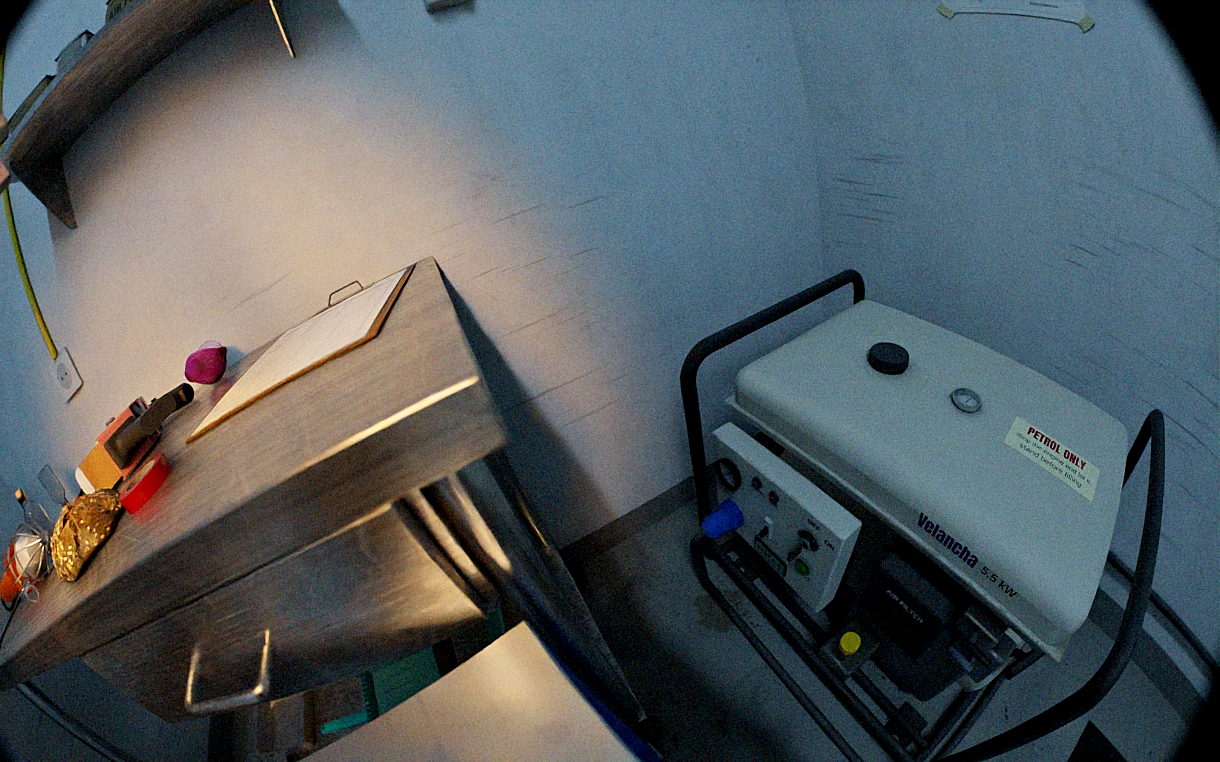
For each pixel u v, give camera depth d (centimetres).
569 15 48.7
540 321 72.2
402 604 21.2
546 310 71.7
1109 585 30.7
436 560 20.9
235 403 26.6
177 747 43.7
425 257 59.1
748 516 69.1
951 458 34.2
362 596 19.7
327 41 36.6
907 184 61.5
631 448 94.6
